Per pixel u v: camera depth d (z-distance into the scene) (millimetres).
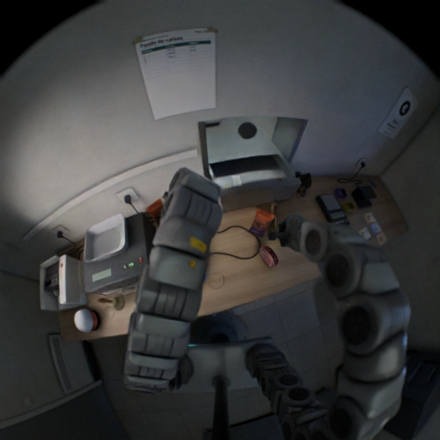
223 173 780
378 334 100
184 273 226
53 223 556
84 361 1174
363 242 182
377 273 130
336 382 1293
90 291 552
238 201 731
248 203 788
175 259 217
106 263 573
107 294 686
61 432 386
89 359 1318
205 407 1289
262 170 788
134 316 219
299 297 1590
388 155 650
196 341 1448
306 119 465
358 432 65
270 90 336
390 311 105
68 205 509
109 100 239
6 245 405
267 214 600
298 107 406
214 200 274
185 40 133
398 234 794
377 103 265
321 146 633
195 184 255
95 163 425
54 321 1031
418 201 607
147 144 458
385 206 861
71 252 773
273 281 720
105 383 1316
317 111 415
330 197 798
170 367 243
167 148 508
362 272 139
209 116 422
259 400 1302
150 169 577
